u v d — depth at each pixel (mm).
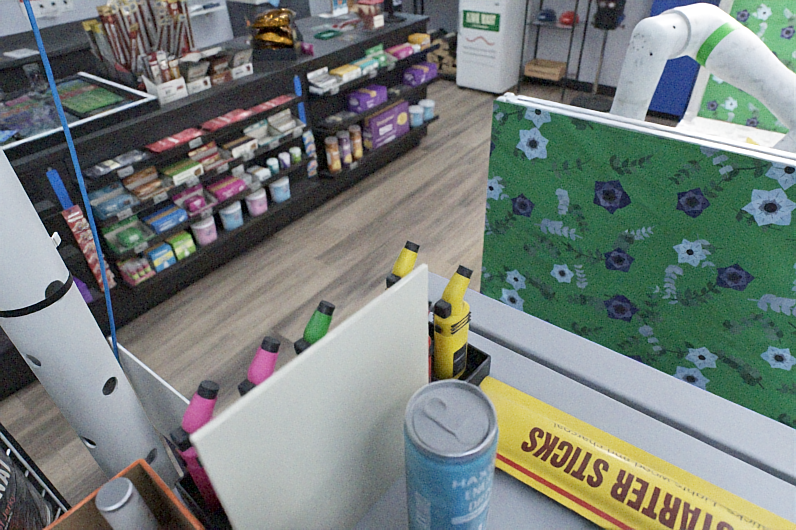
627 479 369
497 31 4610
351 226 3259
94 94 2498
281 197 2940
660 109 4341
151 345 2493
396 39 3413
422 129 4035
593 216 929
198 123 2482
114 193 2272
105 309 2440
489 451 274
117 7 2464
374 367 305
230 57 2535
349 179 3539
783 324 816
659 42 1326
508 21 4573
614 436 408
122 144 2230
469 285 2763
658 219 860
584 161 890
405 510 378
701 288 871
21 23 3604
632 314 988
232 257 3017
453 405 291
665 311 940
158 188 2371
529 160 961
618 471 374
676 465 398
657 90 4282
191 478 385
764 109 2255
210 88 2549
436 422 283
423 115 3841
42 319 600
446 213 3341
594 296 1016
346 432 309
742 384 912
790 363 835
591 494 368
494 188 1043
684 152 782
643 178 839
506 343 511
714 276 846
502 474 397
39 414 2193
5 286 561
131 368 848
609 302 1004
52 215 1984
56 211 1993
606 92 4862
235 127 2506
